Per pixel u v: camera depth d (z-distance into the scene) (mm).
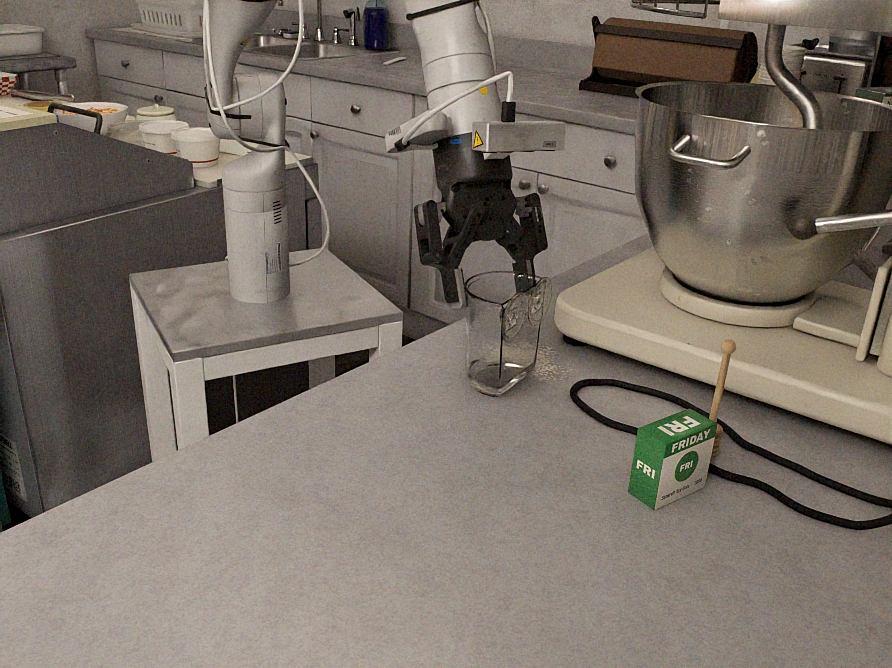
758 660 535
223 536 625
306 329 1206
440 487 694
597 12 2886
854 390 771
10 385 1436
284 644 532
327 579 588
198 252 1660
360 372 871
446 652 532
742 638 552
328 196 3136
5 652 513
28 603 552
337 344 1243
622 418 808
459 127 806
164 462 709
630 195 2336
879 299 793
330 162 3061
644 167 877
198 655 520
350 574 594
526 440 765
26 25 3472
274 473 702
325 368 1576
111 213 1482
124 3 3904
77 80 3841
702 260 859
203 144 1717
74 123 1896
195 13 3566
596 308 922
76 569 585
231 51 1085
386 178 2907
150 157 1551
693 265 874
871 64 2126
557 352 933
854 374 801
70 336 1477
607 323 895
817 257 823
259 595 571
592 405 829
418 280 2973
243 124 1168
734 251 828
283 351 1204
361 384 848
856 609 580
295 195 1835
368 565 603
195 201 1620
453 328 980
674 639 549
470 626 553
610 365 910
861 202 796
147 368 1405
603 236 2431
